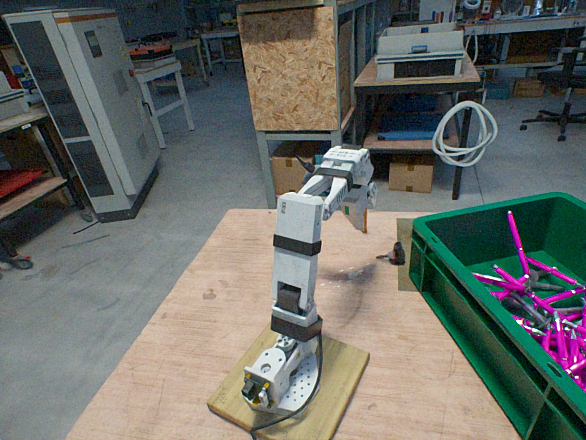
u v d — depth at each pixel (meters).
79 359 1.658
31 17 2.011
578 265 0.645
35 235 2.667
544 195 0.667
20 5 5.647
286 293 0.461
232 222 0.931
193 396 0.526
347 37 2.169
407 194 2.661
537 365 0.385
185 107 4.375
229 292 0.707
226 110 5.241
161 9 8.750
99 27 2.414
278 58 1.996
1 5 5.521
